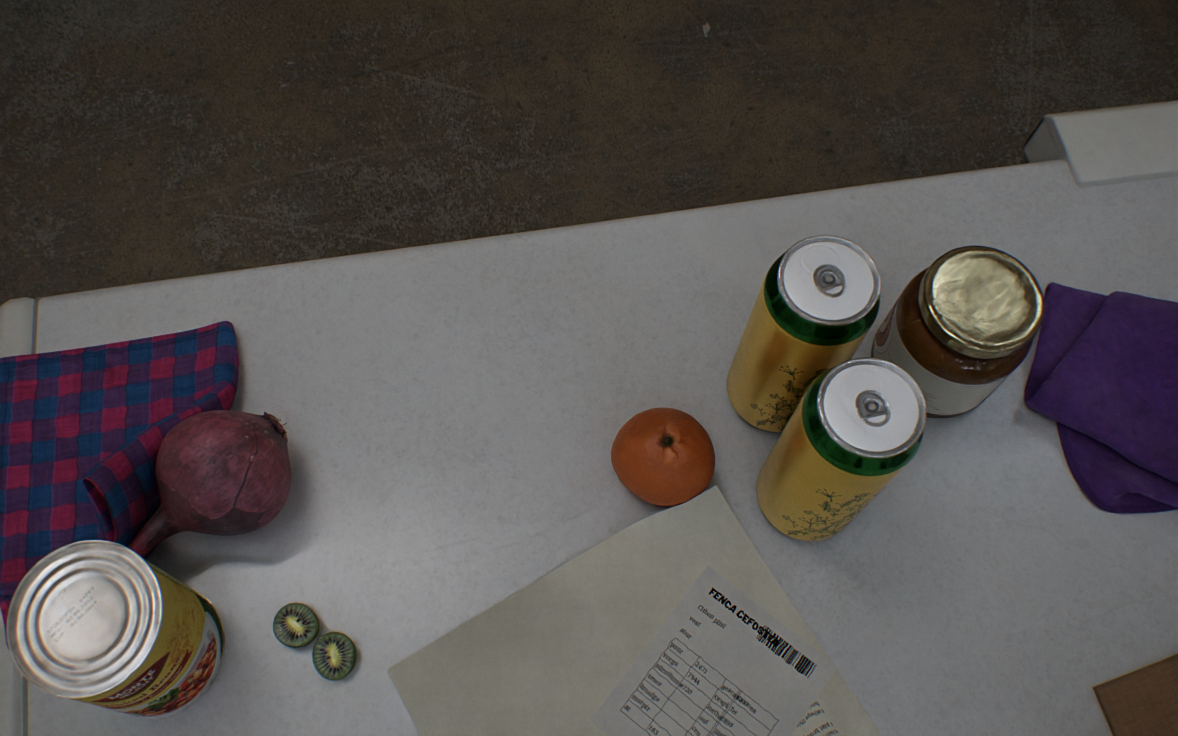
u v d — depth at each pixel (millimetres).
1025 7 1907
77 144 1770
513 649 585
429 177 1749
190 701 568
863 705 576
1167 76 1850
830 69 1844
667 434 583
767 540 612
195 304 670
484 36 1867
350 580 601
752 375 582
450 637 587
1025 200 706
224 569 603
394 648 586
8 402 638
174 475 557
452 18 1883
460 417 641
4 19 1882
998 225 698
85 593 498
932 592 601
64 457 624
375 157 1763
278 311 669
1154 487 614
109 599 497
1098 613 596
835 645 588
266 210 1720
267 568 603
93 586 499
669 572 602
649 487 586
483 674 580
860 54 1858
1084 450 633
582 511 618
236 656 583
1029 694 578
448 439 635
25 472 620
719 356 659
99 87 1818
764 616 593
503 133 1785
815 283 509
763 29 1878
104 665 485
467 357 657
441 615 593
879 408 484
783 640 588
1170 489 614
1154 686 576
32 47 1854
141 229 1704
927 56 1858
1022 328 559
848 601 598
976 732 570
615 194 1739
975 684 580
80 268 1675
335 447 632
